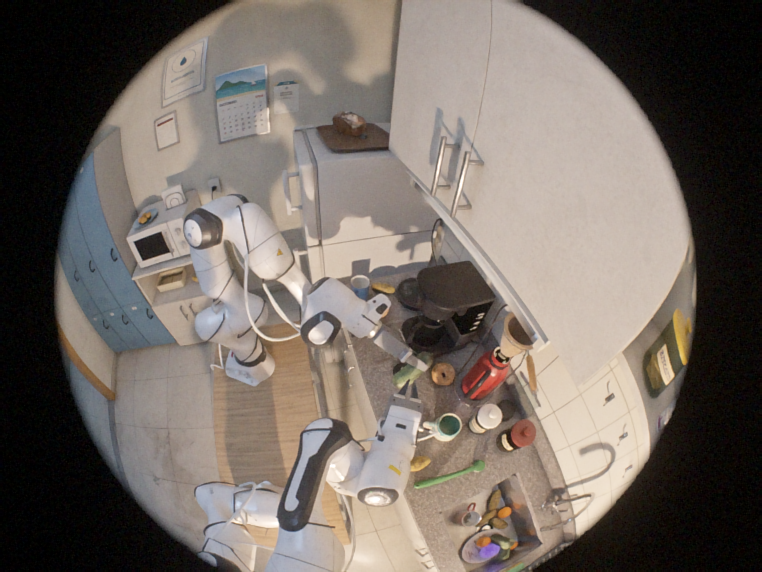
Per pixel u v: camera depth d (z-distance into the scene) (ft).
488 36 0.854
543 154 0.950
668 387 0.682
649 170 0.414
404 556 3.209
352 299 2.206
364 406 4.247
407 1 1.245
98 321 4.116
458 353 3.407
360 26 3.167
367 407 3.917
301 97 4.112
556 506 1.665
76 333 2.991
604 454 1.404
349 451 1.389
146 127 2.989
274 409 2.997
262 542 1.723
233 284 2.370
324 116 4.570
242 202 2.110
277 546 0.741
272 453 2.610
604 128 0.561
